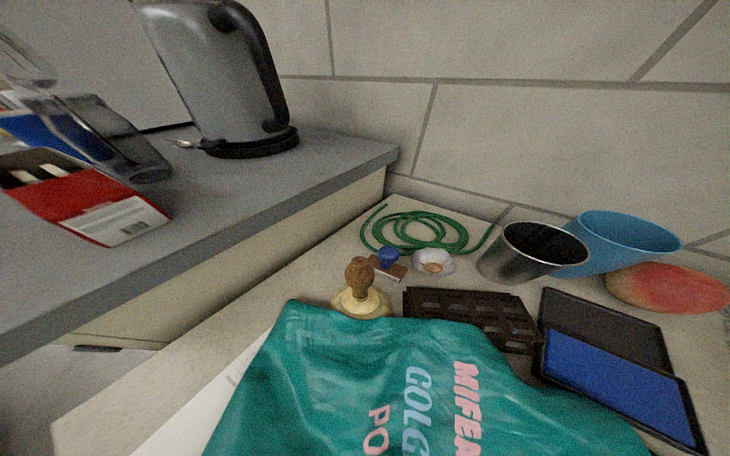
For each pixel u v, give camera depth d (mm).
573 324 242
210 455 157
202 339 243
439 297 251
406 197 470
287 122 303
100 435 182
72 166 230
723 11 158
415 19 260
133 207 189
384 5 268
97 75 394
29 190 142
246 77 283
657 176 239
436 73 288
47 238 205
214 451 159
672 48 179
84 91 394
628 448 143
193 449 174
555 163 285
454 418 166
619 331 234
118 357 829
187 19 226
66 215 158
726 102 183
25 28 322
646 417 173
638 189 256
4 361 143
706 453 156
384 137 413
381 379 187
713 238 249
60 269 173
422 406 183
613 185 267
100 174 166
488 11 222
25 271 172
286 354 219
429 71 291
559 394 163
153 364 224
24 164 205
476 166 350
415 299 250
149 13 223
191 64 255
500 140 302
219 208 238
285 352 221
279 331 234
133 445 177
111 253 186
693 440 162
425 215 395
